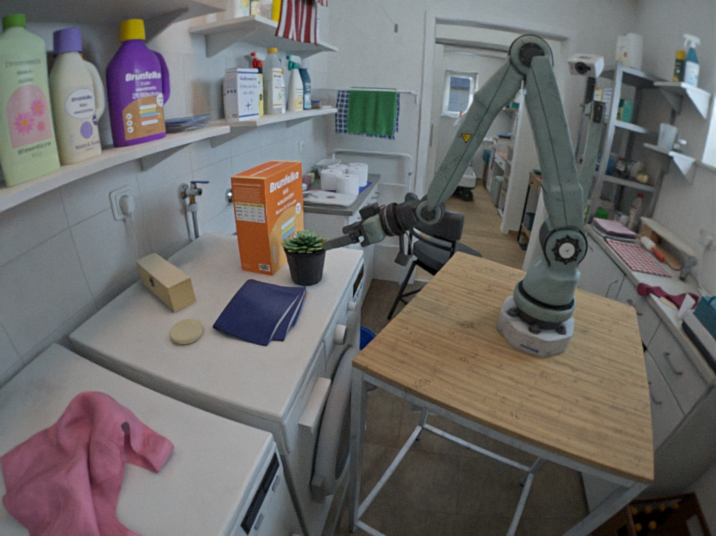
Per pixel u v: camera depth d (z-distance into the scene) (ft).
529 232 11.032
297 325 2.211
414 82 6.723
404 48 6.404
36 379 1.484
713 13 2.516
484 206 15.516
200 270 2.807
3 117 0.970
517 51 1.434
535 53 1.393
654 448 2.528
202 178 3.605
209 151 3.632
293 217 2.972
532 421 1.551
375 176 7.298
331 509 3.412
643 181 4.857
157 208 2.965
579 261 1.784
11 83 0.939
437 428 5.052
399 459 4.131
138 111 1.847
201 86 3.203
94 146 1.604
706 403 2.053
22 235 1.585
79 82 1.358
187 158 3.274
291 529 1.916
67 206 1.940
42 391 1.420
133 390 1.581
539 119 1.539
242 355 1.927
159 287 2.273
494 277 2.917
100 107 1.648
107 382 1.595
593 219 5.154
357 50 6.629
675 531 2.495
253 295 2.383
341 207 5.275
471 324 2.315
